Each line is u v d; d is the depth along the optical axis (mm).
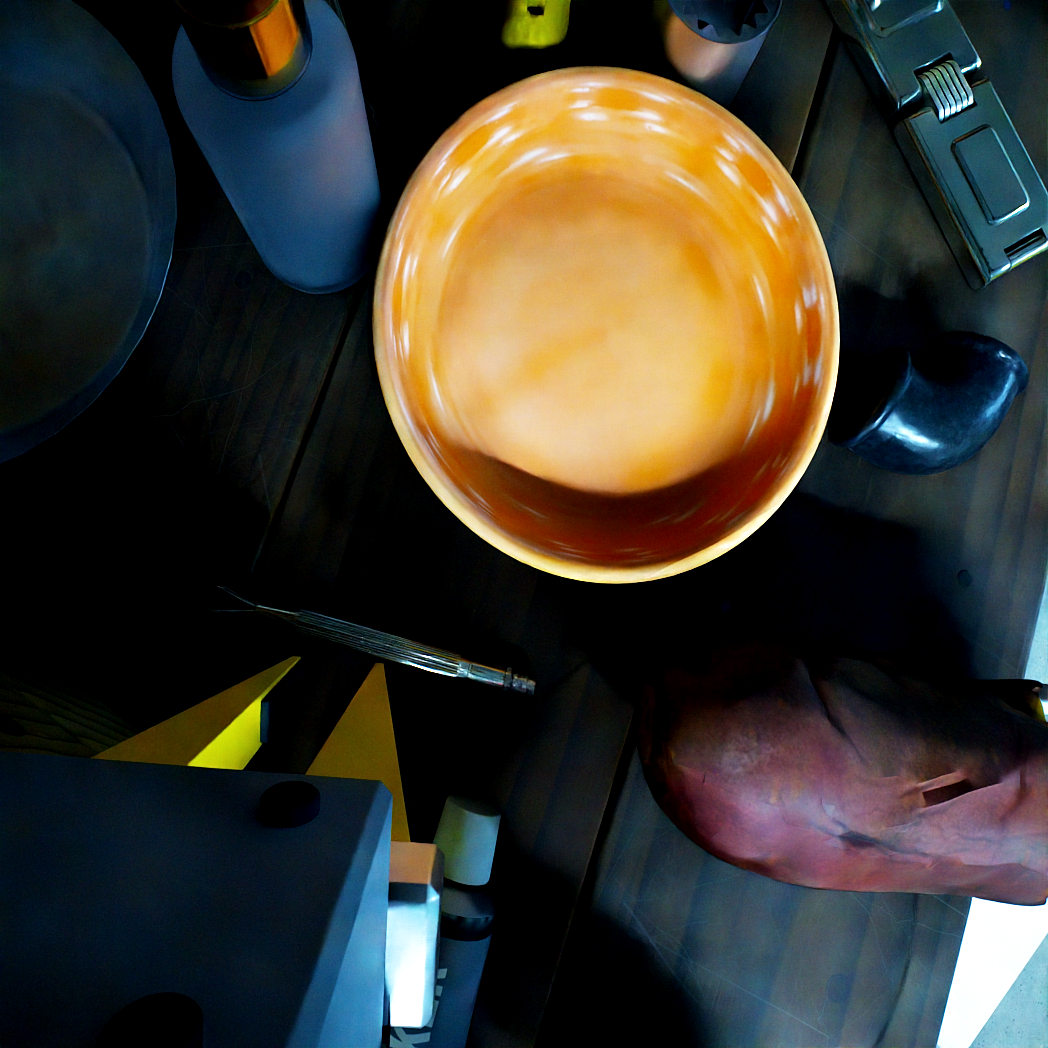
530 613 232
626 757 233
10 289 215
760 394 236
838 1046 229
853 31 256
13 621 217
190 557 224
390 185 241
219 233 234
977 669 245
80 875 55
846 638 241
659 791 193
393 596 229
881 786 177
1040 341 259
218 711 141
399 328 216
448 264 231
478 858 201
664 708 186
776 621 240
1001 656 246
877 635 243
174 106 236
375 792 73
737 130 223
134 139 214
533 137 231
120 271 219
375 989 71
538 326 230
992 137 252
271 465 229
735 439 235
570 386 229
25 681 194
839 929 232
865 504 246
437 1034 190
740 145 225
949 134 252
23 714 178
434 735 226
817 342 223
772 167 223
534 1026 221
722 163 232
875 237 256
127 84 203
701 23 230
